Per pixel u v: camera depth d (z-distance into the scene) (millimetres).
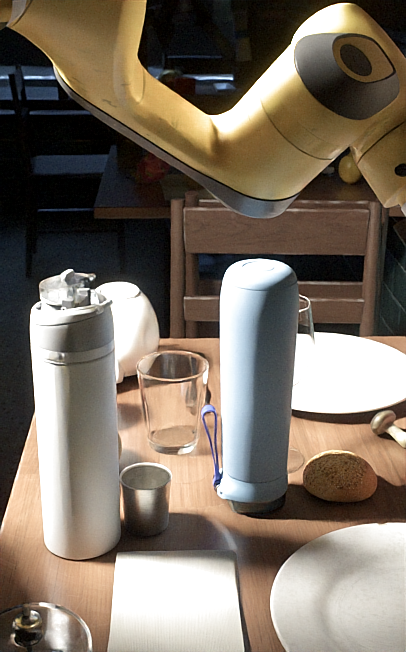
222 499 920
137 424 1071
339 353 1247
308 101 724
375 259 1670
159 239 4540
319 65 721
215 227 1666
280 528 873
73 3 624
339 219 1654
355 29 798
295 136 746
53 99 4847
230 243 1677
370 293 1687
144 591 772
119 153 2670
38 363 764
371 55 753
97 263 4161
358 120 736
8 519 886
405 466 984
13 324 3437
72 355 748
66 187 4939
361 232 1662
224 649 707
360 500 911
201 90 4095
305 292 1795
